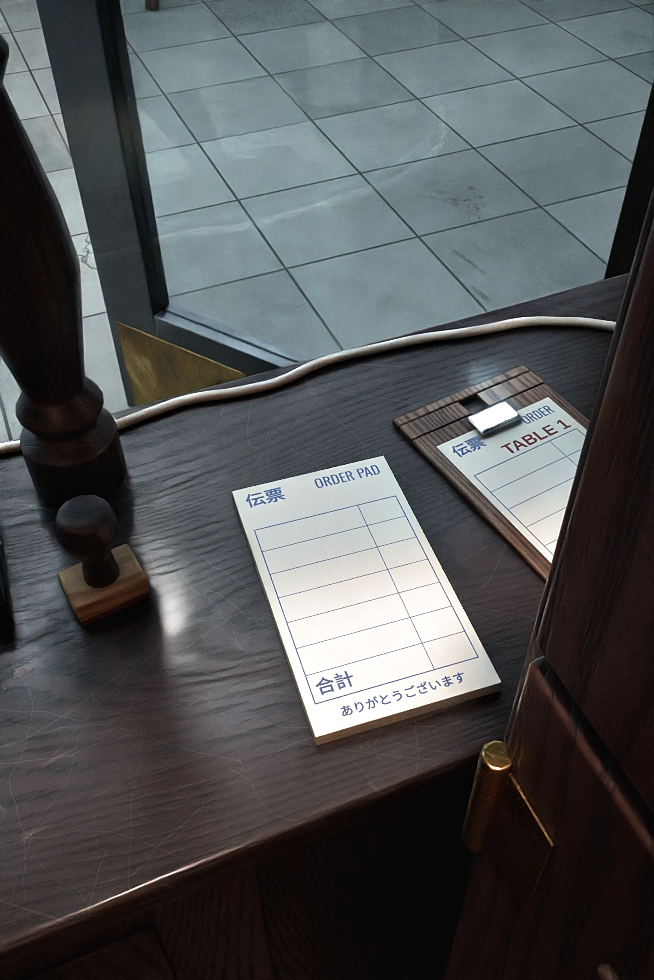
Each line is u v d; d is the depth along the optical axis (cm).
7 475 46.9
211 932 44.1
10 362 39.3
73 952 39.3
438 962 73.1
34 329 37.4
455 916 66.0
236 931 45.3
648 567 14.6
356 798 34.8
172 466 47.2
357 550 42.3
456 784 48.8
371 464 46.2
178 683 38.3
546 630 18.7
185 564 42.8
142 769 35.7
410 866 54.8
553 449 47.1
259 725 37.0
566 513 20.6
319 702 36.9
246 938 46.5
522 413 49.0
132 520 44.7
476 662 38.1
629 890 18.6
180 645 39.7
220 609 40.9
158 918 40.4
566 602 17.5
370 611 39.9
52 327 37.8
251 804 34.7
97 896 32.4
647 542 14.4
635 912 18.7
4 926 31.8
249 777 35.4
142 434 48.9
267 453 47.8
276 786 35.2
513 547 42.9
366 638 38.9
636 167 70.0
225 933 44.9
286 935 54.4
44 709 37.6
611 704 17.0
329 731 36.0
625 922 19.2
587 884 20.5
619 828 18.2
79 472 43.4
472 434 48.0
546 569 41.8
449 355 53.3
